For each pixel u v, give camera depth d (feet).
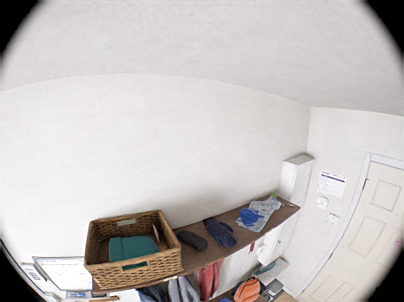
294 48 0.811
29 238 1.050
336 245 2.967
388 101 1.056
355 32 0.362
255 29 0.681
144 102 1.713
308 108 3.762
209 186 2.462
